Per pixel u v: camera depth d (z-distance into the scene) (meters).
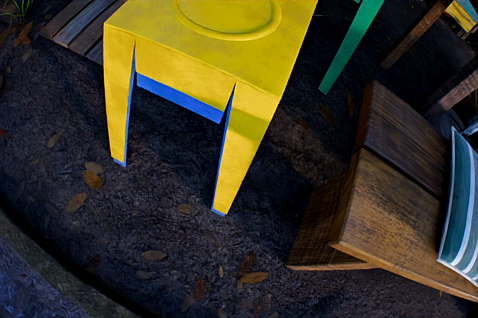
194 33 0.321
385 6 1.436
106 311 0.516
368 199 0.323
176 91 0.374
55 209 0.612
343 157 0.886
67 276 0.519
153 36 0.306
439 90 0.589
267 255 0.715
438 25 1.695
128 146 0.731
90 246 0.609
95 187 0.665
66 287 0.508
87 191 0.658
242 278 0.675
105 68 0.378
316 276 0.721
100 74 0.786
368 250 0.298
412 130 0.393
